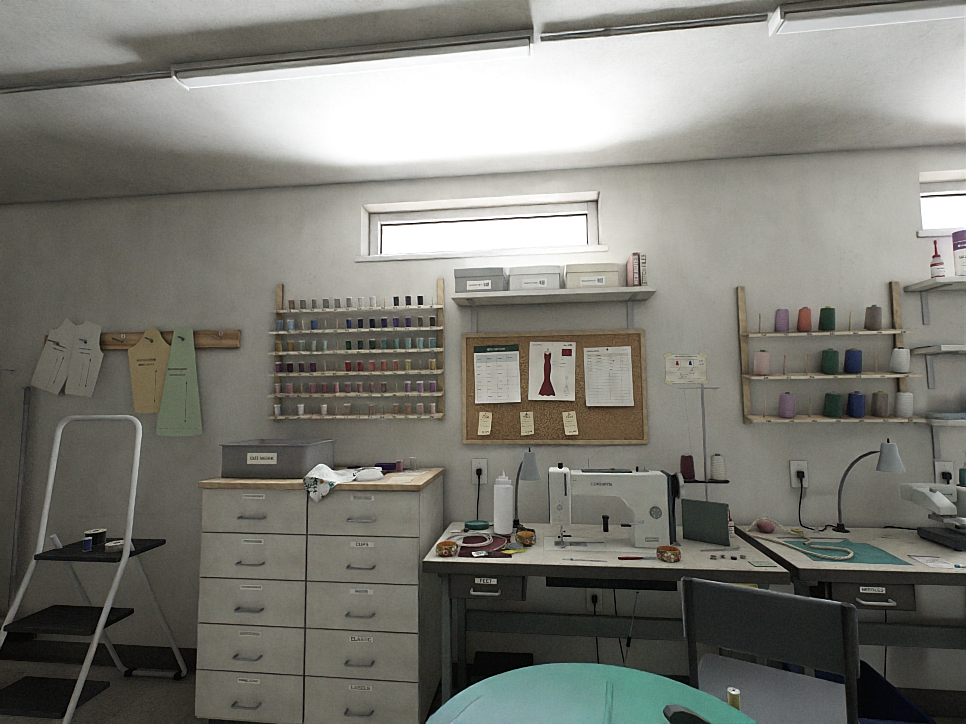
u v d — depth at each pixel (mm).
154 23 1455
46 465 2609
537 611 2251
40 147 2152
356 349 2453
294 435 2457
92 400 2606
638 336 2281
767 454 2186
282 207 2562
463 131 2054
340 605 1879
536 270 2184
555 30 1497
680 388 2110
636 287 2115
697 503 1921
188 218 2623
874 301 2182
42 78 1696
